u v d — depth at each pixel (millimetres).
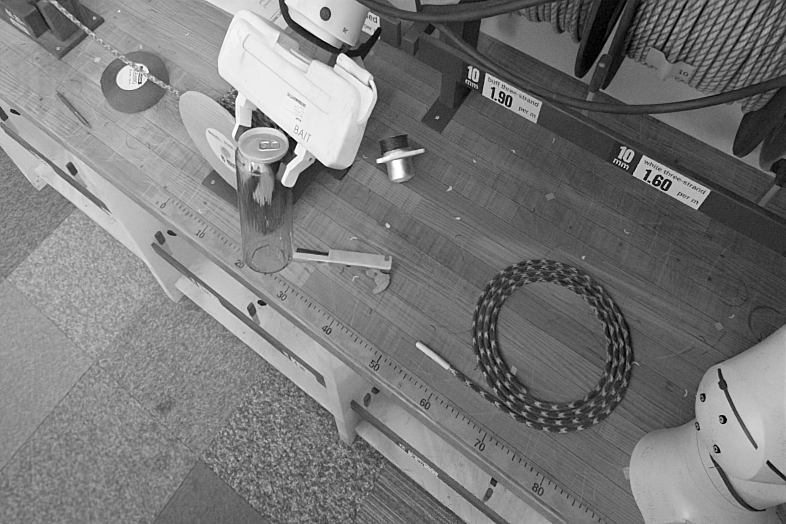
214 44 1243
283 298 956
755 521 689
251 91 605
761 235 697
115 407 1798
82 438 1755
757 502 613
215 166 1021
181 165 1092
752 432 479
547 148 1095
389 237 1009
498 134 1113
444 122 1123
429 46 830
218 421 1772
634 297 947
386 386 885
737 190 1042
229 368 1851
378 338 922
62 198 2174
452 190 1054
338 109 547
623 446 837
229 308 1615
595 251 989
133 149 1112
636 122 1121
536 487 811
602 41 880
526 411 863
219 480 1691
